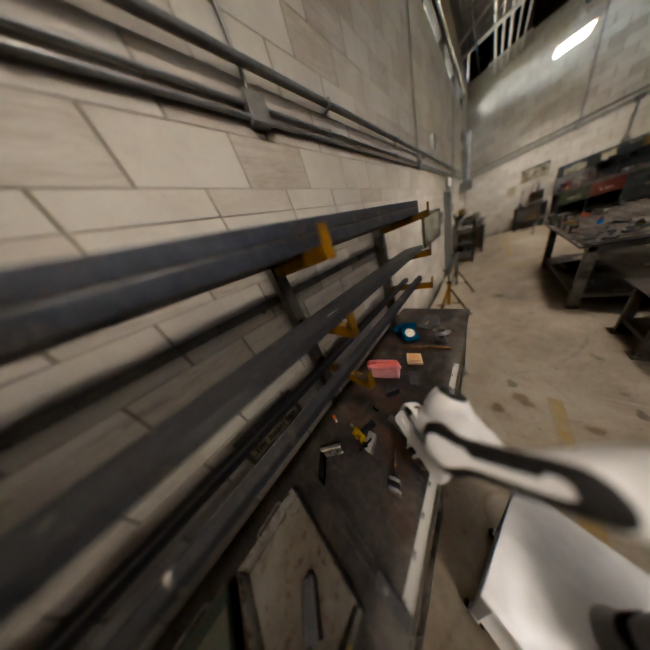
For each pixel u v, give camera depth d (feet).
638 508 0.552
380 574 1.406
